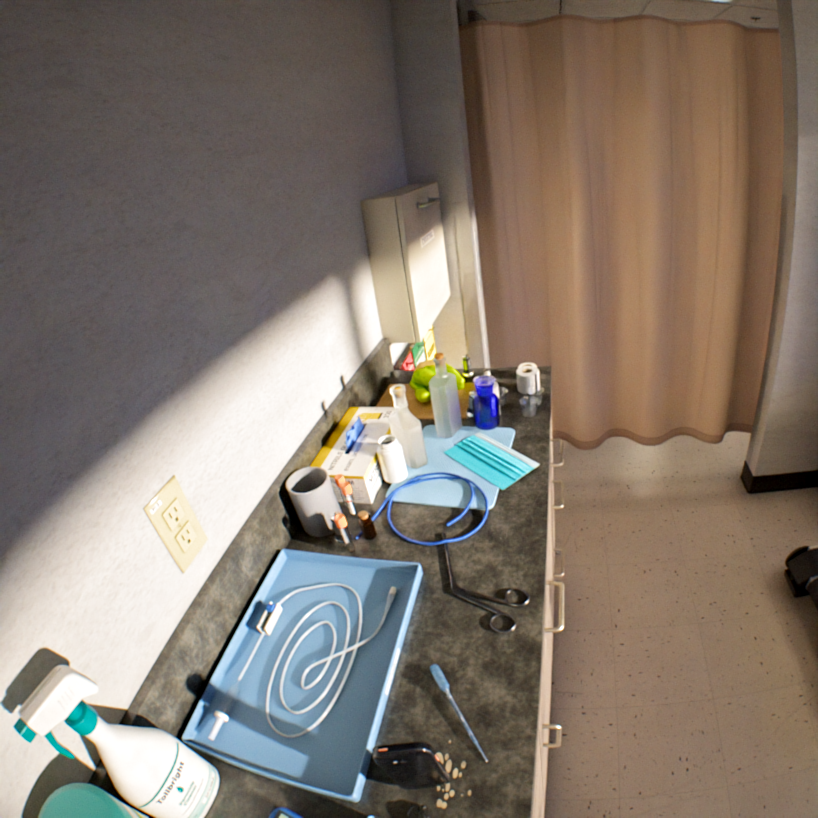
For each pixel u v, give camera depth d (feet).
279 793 1.180
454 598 2.113
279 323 2.632
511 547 2.397
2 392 0.910
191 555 1.720
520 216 12.492
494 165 9.864
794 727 3.249
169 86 1.549
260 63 2.206
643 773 3.211
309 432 2.934
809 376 5.623
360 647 1.849
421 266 4.373
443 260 5.235
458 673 1.737
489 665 1.767
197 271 1.903
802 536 5.548
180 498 1.709
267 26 2.197
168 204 1.673
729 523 6.038
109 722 1.019
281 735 1.413
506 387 3.985
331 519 2.390
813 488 6.344
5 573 0.813
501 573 2.241
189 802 0.967
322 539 2.501
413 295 4.129
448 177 5.040
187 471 1.794
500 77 10.039
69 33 0.943
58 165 1.067
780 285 5.385
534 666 1.748
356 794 1.187
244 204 2.240
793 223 4.855
